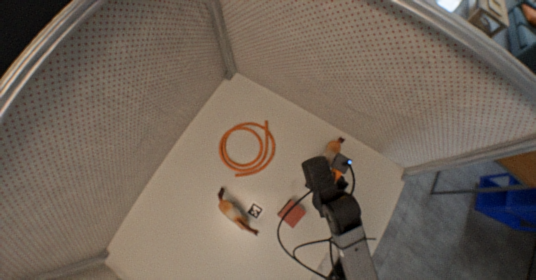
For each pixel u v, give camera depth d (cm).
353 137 92.8
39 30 39.2
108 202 62.9
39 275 39.6
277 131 93.0
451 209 165.3
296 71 73.4
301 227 80.0
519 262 143.1
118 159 59.5
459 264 147.2
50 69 29.0
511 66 25.6
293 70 73.8
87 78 37.7
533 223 115.2
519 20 219.2
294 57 66.9
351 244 36.1
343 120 84.7
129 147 62.2
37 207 35.9
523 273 138.4
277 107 96.8
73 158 42.6
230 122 93.6
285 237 78.5
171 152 88.1
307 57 63.3
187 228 77.9
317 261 75.5
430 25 30.4
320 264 74.3
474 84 36.0
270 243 77.5
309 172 44.9
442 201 168.0
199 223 78.9
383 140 79.6
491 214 154.7
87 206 53.5
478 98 37.9
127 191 71.4
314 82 73.1
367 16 39.7
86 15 28.7
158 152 80.0
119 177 63.6
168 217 78.9
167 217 78.9
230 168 85.7
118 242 73.5
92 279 57.0
